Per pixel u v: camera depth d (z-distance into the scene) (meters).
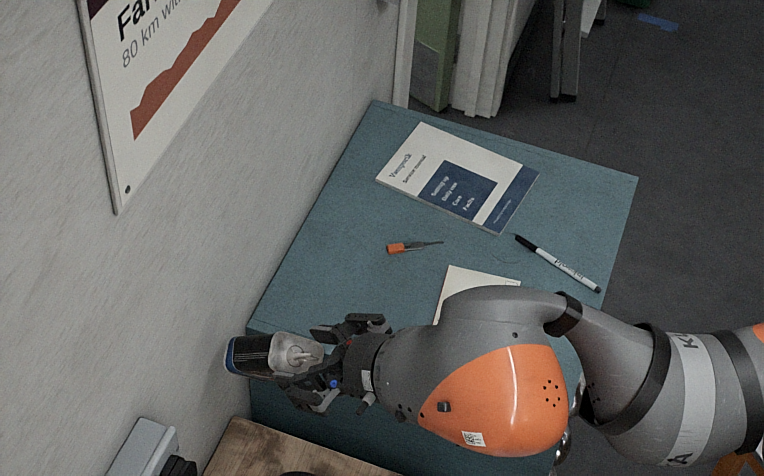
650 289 2.885
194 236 1.217
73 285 0.964
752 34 3.627
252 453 1.532
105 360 1.080
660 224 3.039
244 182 1.325
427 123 1.783
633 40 3.564
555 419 1.035
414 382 1.086
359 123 1.781
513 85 3.381
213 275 1.317
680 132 3.289
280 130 1.399
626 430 1.082
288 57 1.343
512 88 3.372
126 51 0.915
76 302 0.980
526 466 1.503
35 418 0.967
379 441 1.591
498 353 1.032
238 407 1.592
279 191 1.473
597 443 2.571
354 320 1.280
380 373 1.132
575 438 2.577
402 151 1.726
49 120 0.840
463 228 1.640
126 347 1.123
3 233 0.824
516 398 1.016
